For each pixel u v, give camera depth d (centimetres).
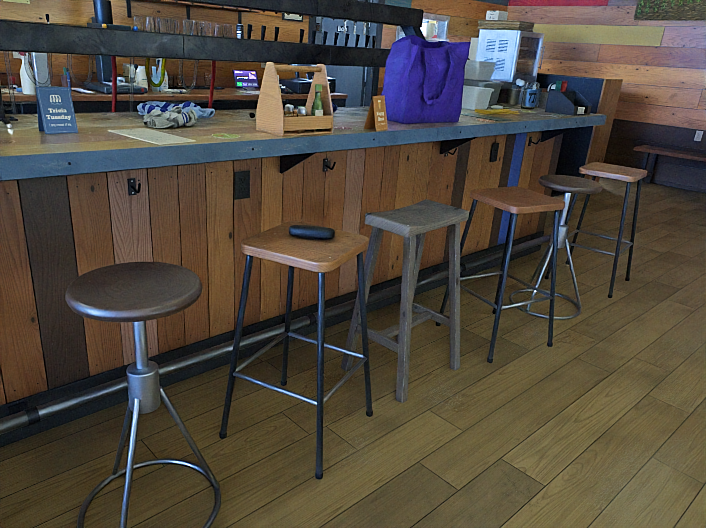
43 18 429.8
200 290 151.6
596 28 733.0
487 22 618.2
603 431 230.1
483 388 253.3
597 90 621.8
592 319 329.0
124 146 172.9
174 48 247.7
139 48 237.7
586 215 550.2
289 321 229.1
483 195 270.8
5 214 177.6
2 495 179.0
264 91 213.5
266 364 259.8
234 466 197.0
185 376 243.6
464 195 347.5
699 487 203.7
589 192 302.6
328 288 289.1
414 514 182.2
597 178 677.2
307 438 213.3
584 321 325.7
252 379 198.2
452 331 259.7
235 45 266.9
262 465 198.3
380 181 291.1
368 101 688.5
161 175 208.4
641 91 709.6
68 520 171.5
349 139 230.2
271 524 174.7
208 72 532.1
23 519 171.0
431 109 277.9
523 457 211.7
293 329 251.6
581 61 756.4
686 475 209.1
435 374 261.4
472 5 760.1
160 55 244.5
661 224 536.7
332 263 175.3
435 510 184.4
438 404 239.4
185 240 223.6
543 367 274.1
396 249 317.8
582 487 199.2
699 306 357.8
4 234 179.1
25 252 184.9
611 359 286.2
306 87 539.2
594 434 227.8
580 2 740.9
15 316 189.0
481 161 348.7
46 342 198.6
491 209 374.3
